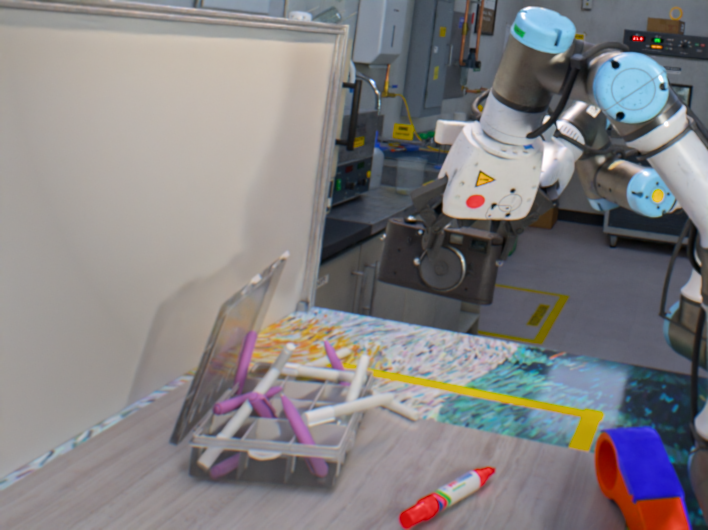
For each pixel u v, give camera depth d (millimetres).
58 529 916
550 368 1525
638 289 5344
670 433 1310
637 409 1387
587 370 1534
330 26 1669
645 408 1394
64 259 1065
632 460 1073
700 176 757
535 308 4738
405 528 978
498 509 1045
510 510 1046
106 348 1157
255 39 1446
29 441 1038
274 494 1027
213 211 1375
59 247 1055
